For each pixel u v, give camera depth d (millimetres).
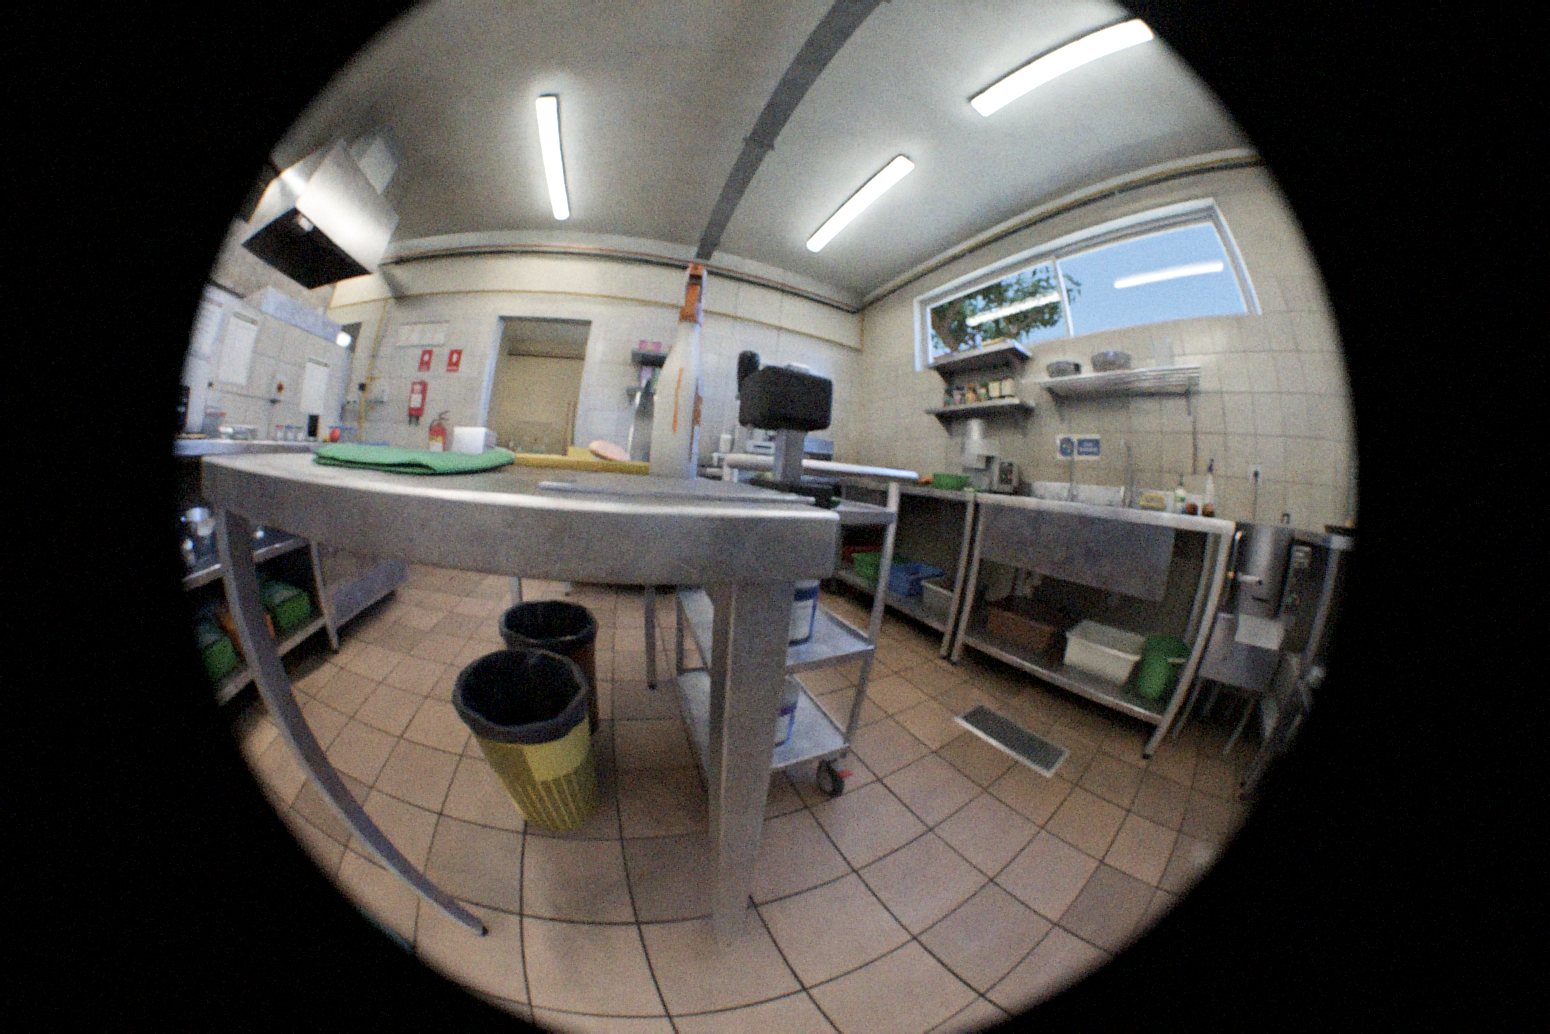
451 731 578
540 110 856
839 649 727
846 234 2387
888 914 273
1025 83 487
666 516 155
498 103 689
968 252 1905
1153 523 643
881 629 1928
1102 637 967
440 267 1792
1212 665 330
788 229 2417
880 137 1286
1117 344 1123
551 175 1456
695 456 396
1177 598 747
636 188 1860
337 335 808
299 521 63
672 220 2312
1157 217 617
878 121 1160
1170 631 737
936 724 999
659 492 191
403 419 1828
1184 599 706
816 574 187
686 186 1893
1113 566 785
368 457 133
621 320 2563
